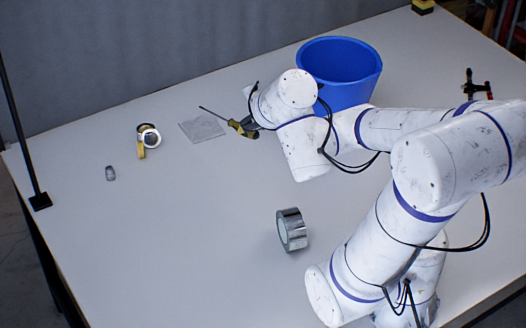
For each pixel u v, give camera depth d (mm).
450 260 1981
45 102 2308
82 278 1923
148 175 2223
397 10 2969
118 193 2164
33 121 2323
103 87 2404
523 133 1119
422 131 1108
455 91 2559
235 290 1902
